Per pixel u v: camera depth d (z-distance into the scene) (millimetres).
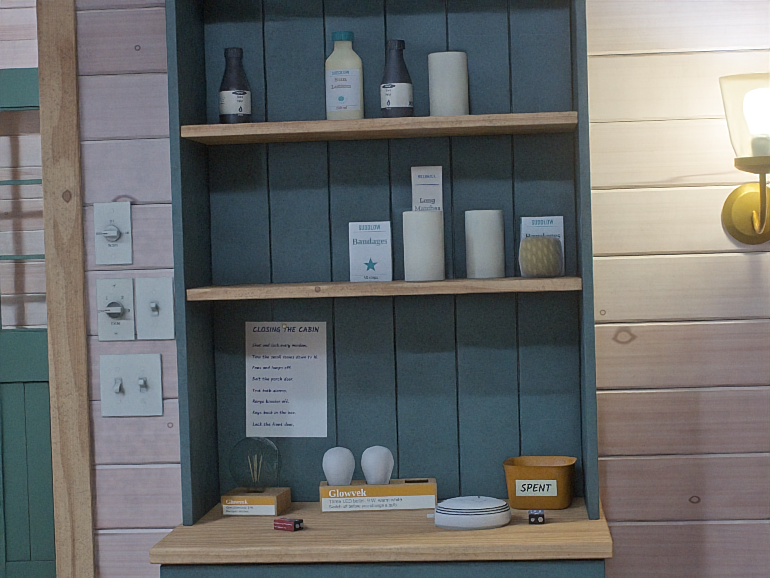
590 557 2545
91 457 3067
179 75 2794
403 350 3001
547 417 2983
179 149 2785
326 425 3017
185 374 2796
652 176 2965
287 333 3018
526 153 2970
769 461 2965
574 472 2910
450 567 2577
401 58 2893
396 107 2878
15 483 6060
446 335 2994
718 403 2969
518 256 2978
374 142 2993
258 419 3028
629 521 3002
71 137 3038
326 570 2594
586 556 2545
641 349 2977
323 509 2893
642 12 2957
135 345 3057
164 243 3046
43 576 6056
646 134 2964
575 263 2969
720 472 2973
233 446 3034
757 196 2934
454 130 2823
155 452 3060
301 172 3006
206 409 2950
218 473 3039
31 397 6046
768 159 2773
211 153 3019
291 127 2773
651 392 2978
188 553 2598
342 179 3000
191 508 2804
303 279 3013
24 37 6251
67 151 3039
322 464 2920
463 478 3000
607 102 2968
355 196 2999
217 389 3033
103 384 3059
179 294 2793
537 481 2849
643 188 2972
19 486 6059
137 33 3037
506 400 2988
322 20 2994
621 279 2976
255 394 3027
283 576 2600
